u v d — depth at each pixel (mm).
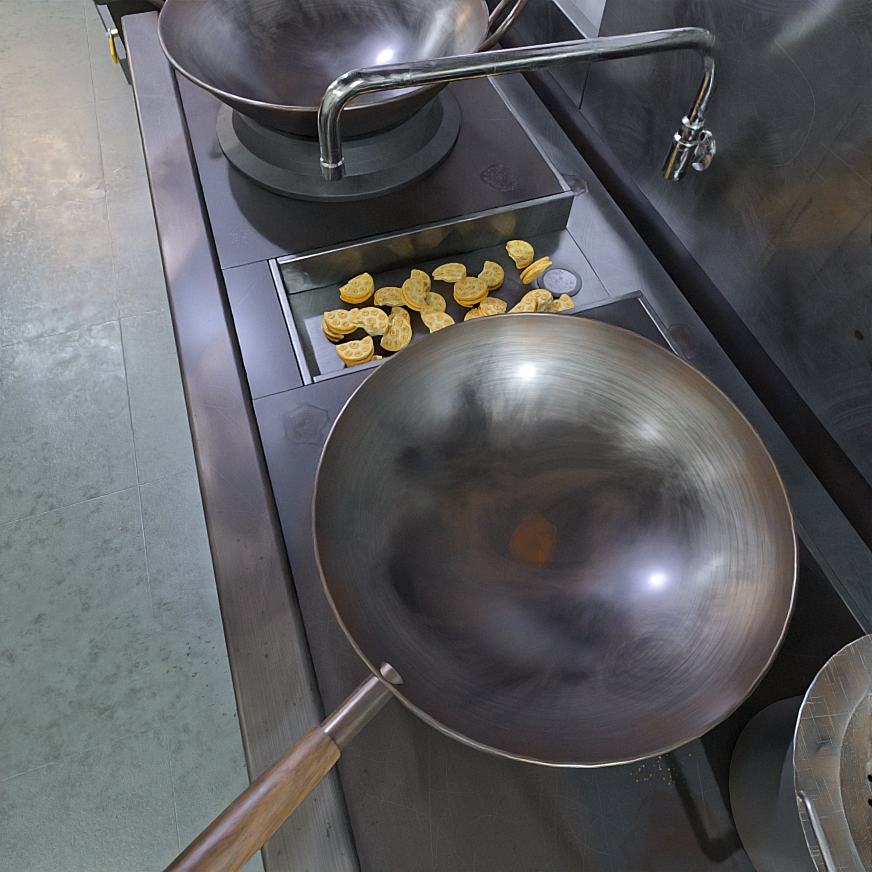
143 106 969
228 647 558
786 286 702
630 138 902
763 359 793
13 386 1721
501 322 604
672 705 449
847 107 573
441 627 520
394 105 763
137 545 1492
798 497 726
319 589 596
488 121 984
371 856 488
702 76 675
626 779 518
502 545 596
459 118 969
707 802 511
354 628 454
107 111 2377
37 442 1631
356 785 513
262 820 362
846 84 568
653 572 559
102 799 1223
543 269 859
